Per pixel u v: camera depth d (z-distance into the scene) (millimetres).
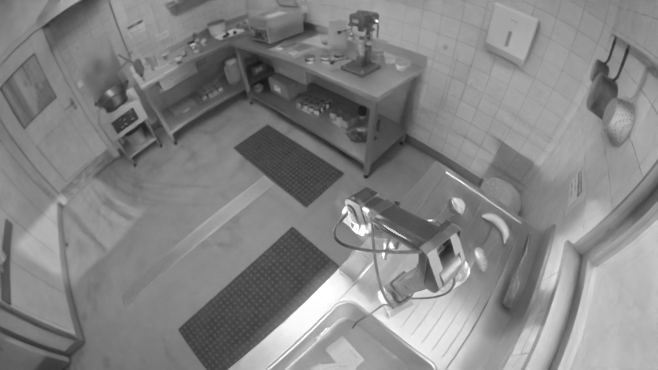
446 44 1520
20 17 618
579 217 586
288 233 1882
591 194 556
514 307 672
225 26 2533
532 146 1452
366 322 794
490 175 1910
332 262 1729
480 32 1272
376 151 2110
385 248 692
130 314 1425
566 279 488
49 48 1160
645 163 265
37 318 778
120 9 1611
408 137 2397
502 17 1008
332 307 746
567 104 1066
